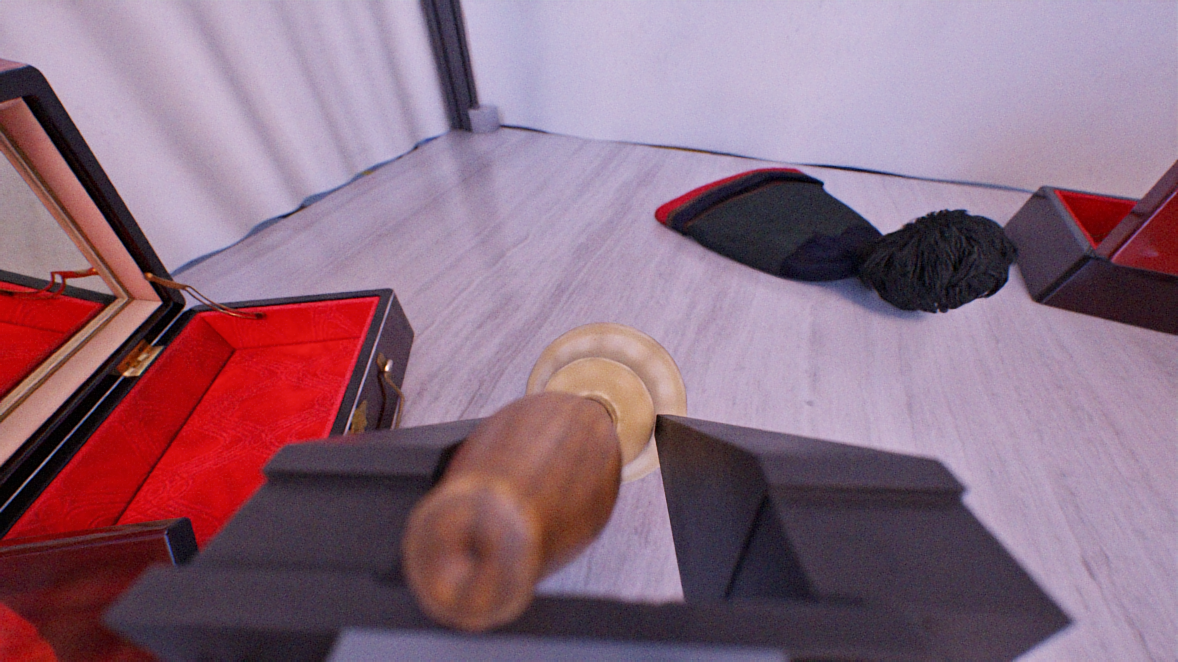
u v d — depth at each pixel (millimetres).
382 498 51
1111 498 218
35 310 197
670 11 498
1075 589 188
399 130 593
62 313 209
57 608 121
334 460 54
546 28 563
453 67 610
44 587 120
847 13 434
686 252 400
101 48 312
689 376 285
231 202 425
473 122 665
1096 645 174
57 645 123
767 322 324
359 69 513
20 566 118
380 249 416
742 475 58
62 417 200
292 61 438
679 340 312
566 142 633
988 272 269
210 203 402
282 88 440
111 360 226
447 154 606
